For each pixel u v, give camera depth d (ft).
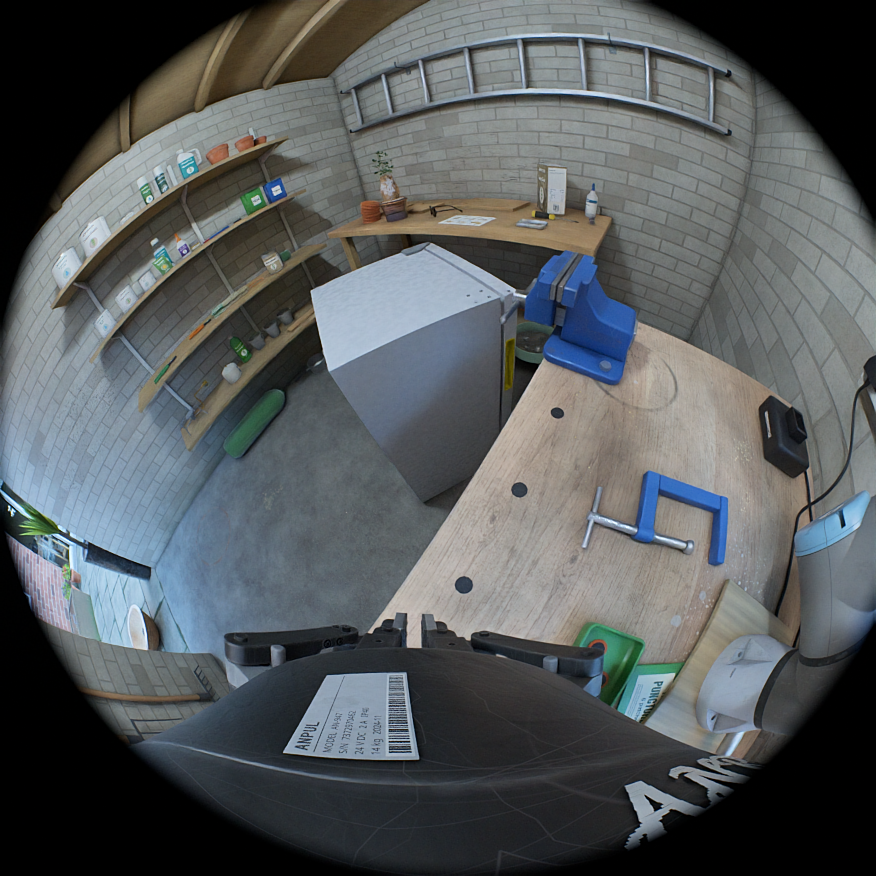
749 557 0.594
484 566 0.817
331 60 1.579
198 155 1.453
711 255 2.517
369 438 4.674
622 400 1.115
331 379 5.713
